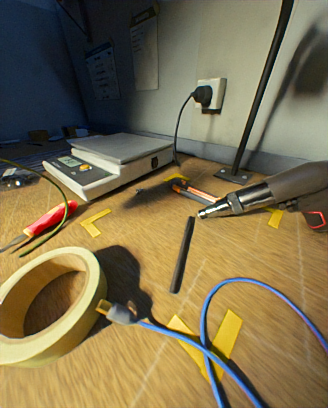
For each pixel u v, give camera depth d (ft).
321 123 1.059
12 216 0.950
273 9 0.978
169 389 0.372
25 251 0.706
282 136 1.239
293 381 0.379
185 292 0.558
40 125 3.043
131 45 1.840
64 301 0.541
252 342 0.441
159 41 1.587
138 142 1.499
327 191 0.631
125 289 0.571
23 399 0.364
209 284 0.580
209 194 1.032
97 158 1.276
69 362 0.414
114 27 1.900
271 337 0.449
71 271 0.635
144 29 1.632
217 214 0.810
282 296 0.529
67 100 3.195
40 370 0.403
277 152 1.312
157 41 1.602
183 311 0.508
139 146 1.370
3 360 0.337
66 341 0.394
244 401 0.355
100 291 0.498
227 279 0.595
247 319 0.486
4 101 2.570
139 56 1.825
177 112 1.824
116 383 0.382
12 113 2.695
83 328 0.434
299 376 0.385
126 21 1.747
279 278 0.594
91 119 3.494
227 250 0.707
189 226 0.808
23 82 2.638
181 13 1.339
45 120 3.068
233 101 1.365
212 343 0.440
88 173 1.141
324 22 0.874
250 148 1.446
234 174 1.335
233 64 1.246
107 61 2.251
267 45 1.067
